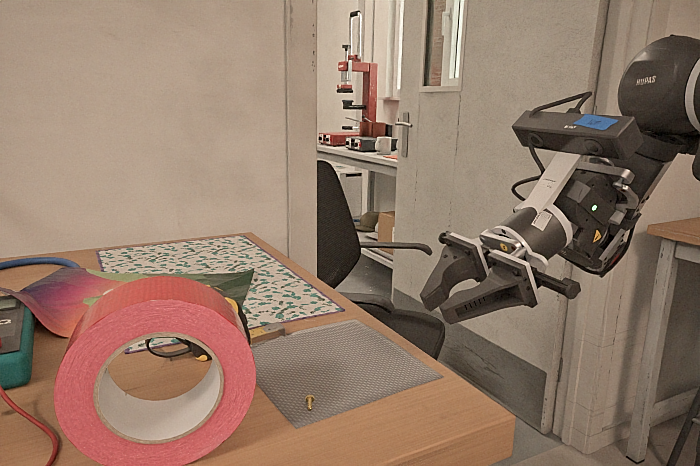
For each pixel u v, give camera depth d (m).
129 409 0.391
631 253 1.697
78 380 0.343
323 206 1.680
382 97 3.766
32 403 0.458
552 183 0.513
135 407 0.398
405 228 2.526
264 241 0.976
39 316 0.582
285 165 1.067
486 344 2.115
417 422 0.437
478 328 2.148
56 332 0.577
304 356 0.543
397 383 0.495
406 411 0.452
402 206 2.528
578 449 1.837
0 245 0.866
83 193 0.905
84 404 0.349
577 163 0.510
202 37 0.938
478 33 1.973
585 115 0.495
